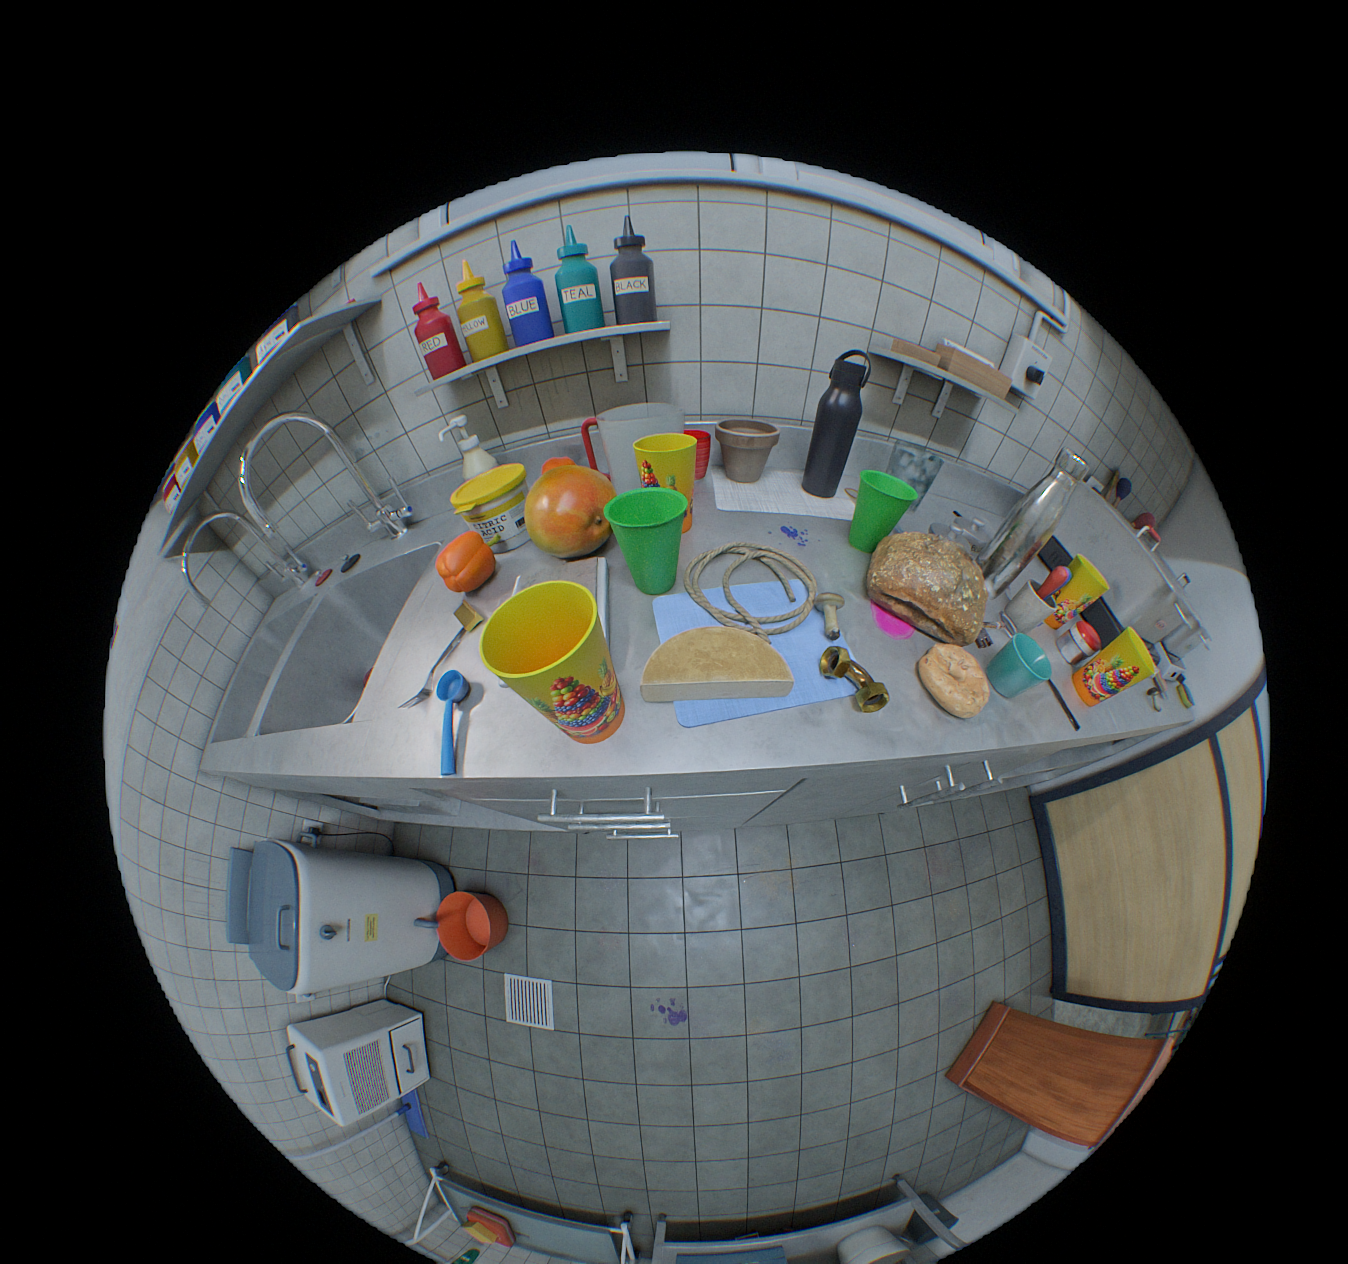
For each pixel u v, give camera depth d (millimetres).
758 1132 626
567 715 212
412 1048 642
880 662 305
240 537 290
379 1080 433
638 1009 852
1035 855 953
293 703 396
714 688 268
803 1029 799
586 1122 649
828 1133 594
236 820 394
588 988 880
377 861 713
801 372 335
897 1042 733
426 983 842
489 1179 435
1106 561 264
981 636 314
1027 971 747
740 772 270
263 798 508
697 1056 777
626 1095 709
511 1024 808
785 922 961
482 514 337
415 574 509
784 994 858
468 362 261
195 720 267
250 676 442
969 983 784
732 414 420
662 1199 472
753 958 916
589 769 266
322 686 472
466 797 446
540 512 295
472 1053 738
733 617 320
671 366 337
